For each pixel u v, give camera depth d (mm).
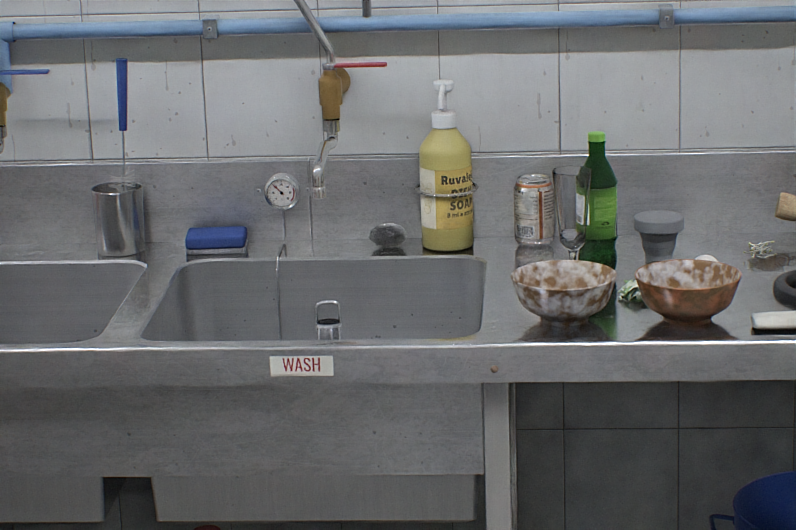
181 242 3474
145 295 3178
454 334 3369
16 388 2958
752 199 3394
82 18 3411
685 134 3396
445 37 3377
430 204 3341
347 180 3432
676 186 3396
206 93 3432
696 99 3378
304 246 3422
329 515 3024
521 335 2921
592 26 3315
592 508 3595
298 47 3400
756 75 3361
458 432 2930
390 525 3631
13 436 2979
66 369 2918
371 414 2932
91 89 3443
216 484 3019
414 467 2950
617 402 3537
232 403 2941
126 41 3416
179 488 3025
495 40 3373
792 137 3386
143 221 3424
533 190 3325
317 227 3458
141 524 3663
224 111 3438
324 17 3343
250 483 3015
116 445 2972
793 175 3378
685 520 3590
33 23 3382
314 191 3125
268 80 3419
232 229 3420
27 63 3438
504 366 2872
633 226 3421
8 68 3398
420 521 3024
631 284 3071
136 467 2980
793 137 3385
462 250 3365
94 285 3391
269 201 3425
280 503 3022
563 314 2920
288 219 3458
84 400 2956
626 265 3247
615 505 3591
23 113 3463
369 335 3380
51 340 3420
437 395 2917
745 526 3152
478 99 3403
